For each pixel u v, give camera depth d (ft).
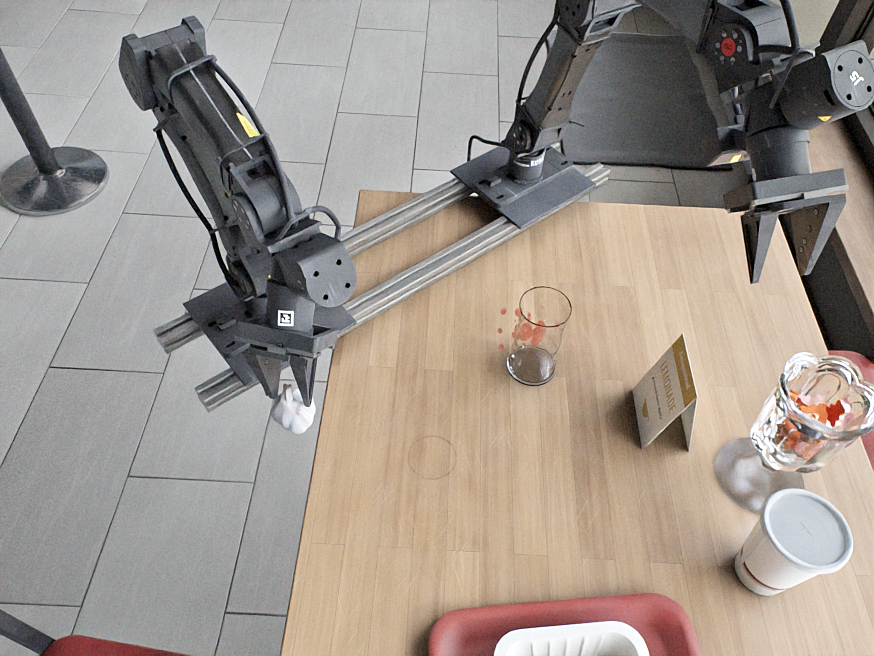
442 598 2.748
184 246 7.248
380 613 2.705
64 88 8.844
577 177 4.163
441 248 3.929
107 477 5.644
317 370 6.352
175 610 5.036
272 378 2.891
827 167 6.020
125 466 5.707
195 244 7.271
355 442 3.156
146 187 7.778
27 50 9.325
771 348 3.572
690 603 2.772
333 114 8.730
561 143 8.536
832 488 3.102
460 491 3.027
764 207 2.553
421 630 2.672
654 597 2.712
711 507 3.025
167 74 2.586
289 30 9.893
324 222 7.540
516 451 3.157
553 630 2.542
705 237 4.057
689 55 9.785
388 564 2.822
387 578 2.788
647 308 3.708
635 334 3.597
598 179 4.218
